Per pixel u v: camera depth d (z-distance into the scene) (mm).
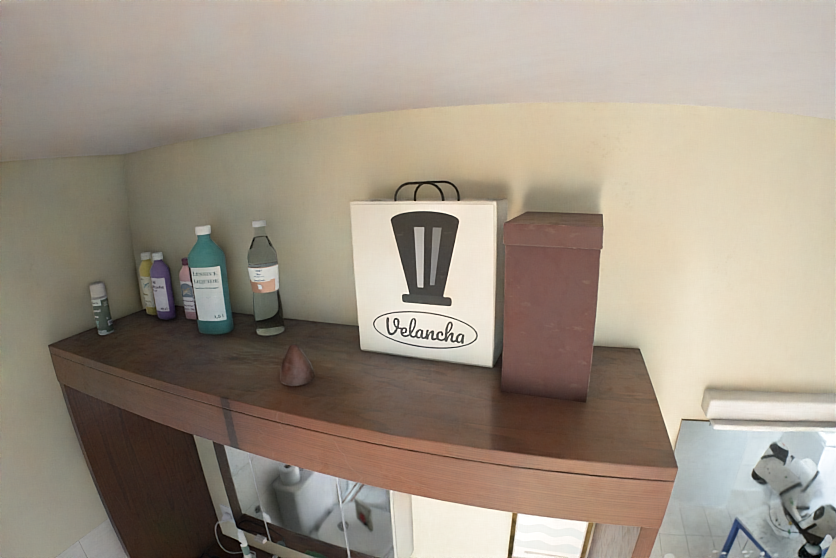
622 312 926
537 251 692
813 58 352
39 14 235
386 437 662
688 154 799
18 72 339
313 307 1200
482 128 936
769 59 396
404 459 661
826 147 679
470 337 876
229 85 600
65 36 291
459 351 893
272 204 1167
